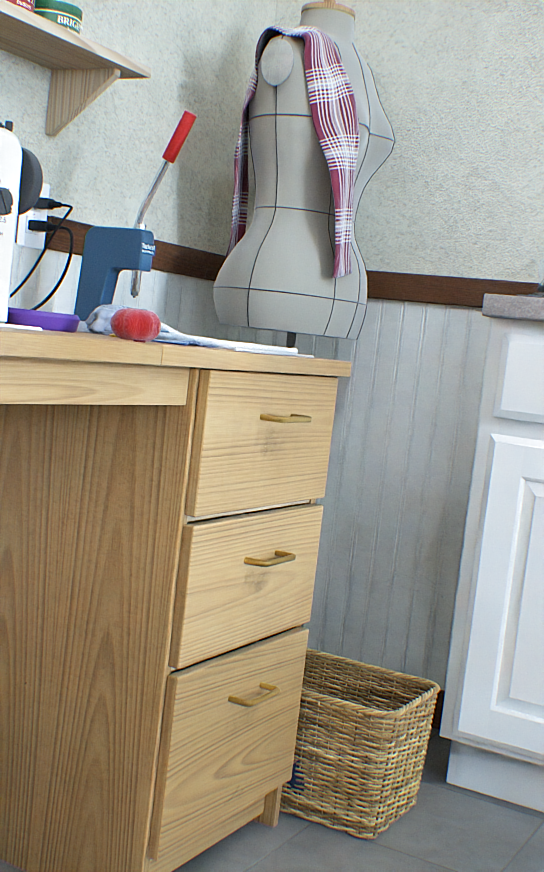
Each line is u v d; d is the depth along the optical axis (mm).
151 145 2205
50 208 1914
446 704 1990
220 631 1525
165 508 1442
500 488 1916
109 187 2109
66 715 1527
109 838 1494
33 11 1684
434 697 1918
